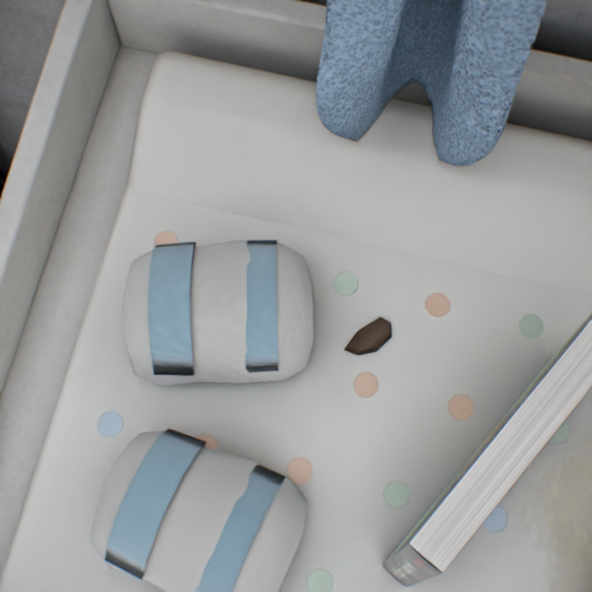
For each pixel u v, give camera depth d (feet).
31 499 1.904
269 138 2.029
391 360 1.977
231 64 2.094
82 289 2.101
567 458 1.918
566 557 1.861
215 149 2.047
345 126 1.862
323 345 1.987
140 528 1.681
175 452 1.735
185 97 2.046
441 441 1.930
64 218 2.147
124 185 2.169
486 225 2.011
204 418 1.946
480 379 1.964
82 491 1.907
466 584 1.852
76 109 2.079
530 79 1.991
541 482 1.905
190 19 2.087
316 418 1.944
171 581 1.707
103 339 1.994
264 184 2.050
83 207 2.155
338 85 1.753
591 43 2.033
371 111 1.861
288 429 1.939
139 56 2.260
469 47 1.626
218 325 1.787
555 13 1.971
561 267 2.009
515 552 1.868
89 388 1.965
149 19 2.126
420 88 2.123
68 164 2.107
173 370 1.823
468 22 1.590
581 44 2.044
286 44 2.088
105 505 1.708
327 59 1.707
